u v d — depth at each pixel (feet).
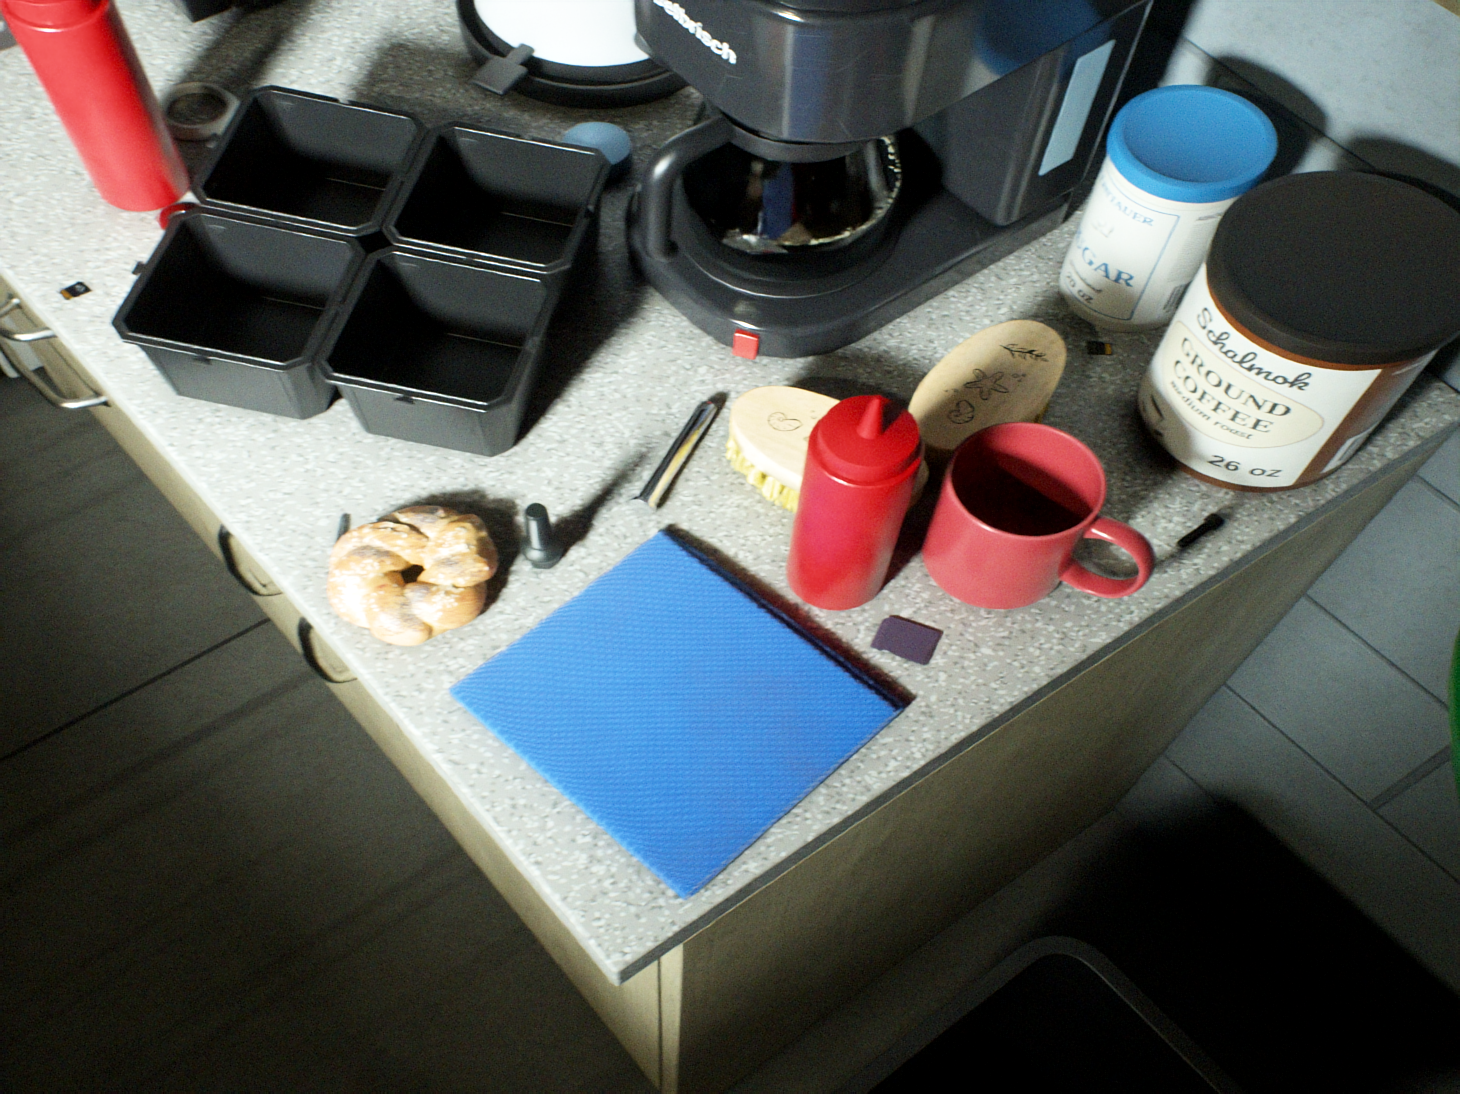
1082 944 3.849
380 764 5.933
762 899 2.961
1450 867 4.453
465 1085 5.373
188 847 5.759
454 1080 5.380
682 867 2.717
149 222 3.454
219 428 3.192
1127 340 3.372
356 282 3.086
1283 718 4.621
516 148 3.308
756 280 3.268
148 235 3.436
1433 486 3.560
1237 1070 5.479
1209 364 2.923
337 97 3.658
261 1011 5.479
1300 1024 5.564
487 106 3.662
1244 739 4.865
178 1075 5.375
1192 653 3.810
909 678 2.952
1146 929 5.706
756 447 3.029
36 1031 5.440
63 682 6.073
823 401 3.088
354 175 3.498
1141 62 3.458
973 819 3.848
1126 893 5.769
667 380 3.287
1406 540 3.737
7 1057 5.399
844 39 2.519
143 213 3.466
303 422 3.205
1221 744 4.993
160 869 5.717
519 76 3.534
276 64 3.702
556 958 5.011
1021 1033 4.514
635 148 3.612
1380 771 4.414
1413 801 4.386
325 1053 5.415
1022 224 3.386
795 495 3.079
